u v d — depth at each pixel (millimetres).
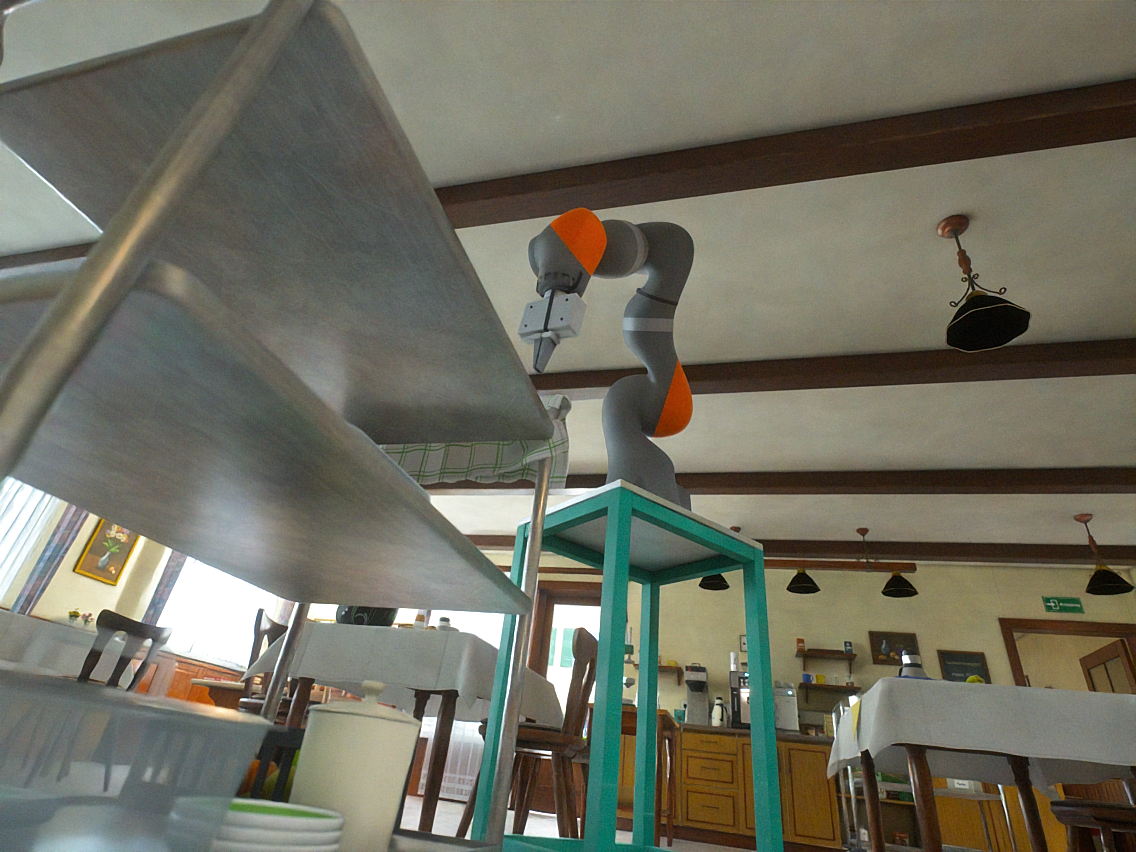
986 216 2779
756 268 3206
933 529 5725
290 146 649
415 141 2785
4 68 2706
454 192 2930
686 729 5726
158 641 3525
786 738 5486
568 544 1527
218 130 413
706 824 5286
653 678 1537
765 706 1253
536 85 2495
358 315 885
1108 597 5929
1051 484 4503
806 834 5073
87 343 323
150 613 6036
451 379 1003
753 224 2966
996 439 4318
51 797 470
